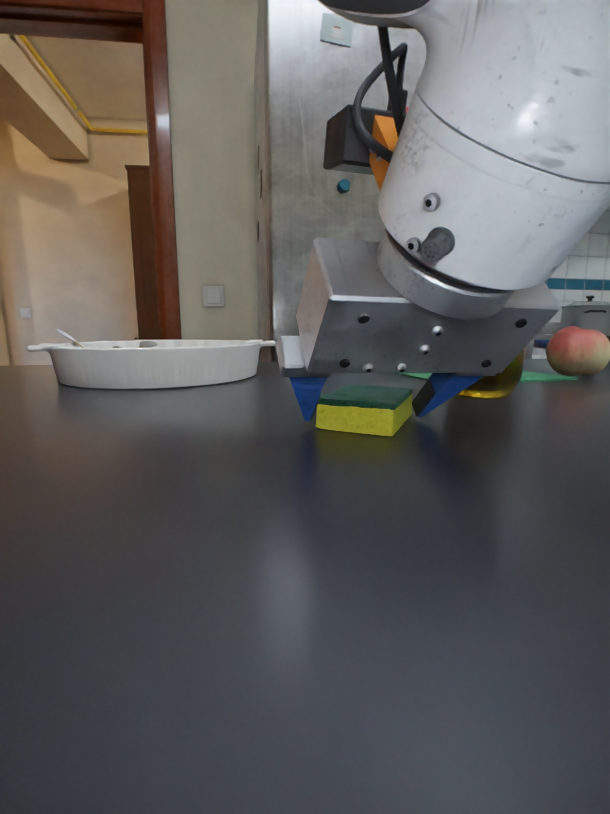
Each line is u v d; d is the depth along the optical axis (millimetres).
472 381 288
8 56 2022
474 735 73
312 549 137
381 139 244
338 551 136
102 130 3079
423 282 180
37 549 136
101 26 1412
